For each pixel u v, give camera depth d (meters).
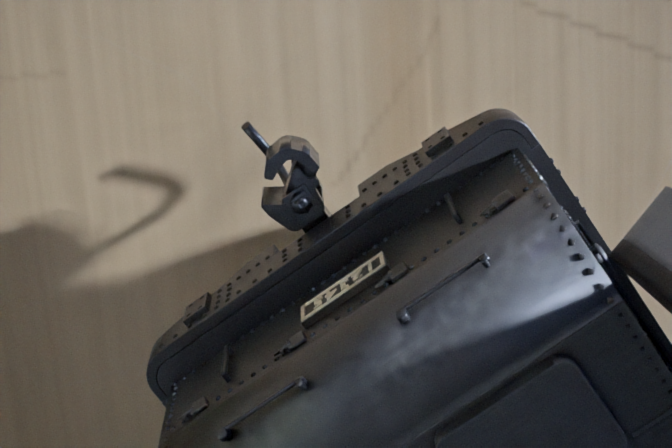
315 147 0.104
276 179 0.105
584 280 0.074
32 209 0.105
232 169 0.104
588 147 0.104
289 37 0.101
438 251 0.081
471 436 0.075
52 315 0.109
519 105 0.103
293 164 0.094
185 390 0.091
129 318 0.109
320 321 0.084
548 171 0.089
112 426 0.113
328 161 0.104
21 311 0.108
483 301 0.076
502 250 0.077
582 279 0.074
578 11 0.100
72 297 0.108
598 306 0.074
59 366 0.110
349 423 0.078
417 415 0.077
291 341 0.083
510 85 0.102
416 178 0.089
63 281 0.108
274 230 0.106
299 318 0.088
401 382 0.077
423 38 0.101
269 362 0.084
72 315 0.109
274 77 0.102
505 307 0.075
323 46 0.101
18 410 0.112
